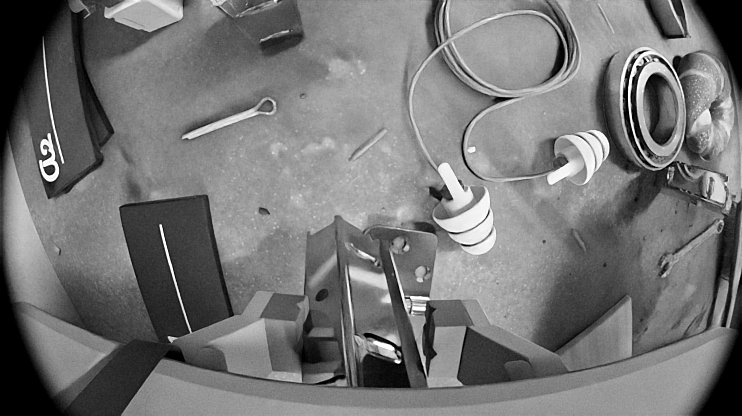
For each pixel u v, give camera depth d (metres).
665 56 0.183
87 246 0.163
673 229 0.227
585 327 0.233
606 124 0.188
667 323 0.265
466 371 0.080
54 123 0.126
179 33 0.143
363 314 0.096
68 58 0.117
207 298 0.175
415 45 0.164
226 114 0.160
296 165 0.172
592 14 0.169
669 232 0.227
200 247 0.167
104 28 0.131
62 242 0.158
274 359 0.083
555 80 0.168
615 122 0.178
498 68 0.172
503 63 0.172
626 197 0.207
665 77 0.162
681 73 0.178
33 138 0.123
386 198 0.183
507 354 0.068
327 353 0.081
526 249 0.203
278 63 0.157
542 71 0.176
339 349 0.080
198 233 0.165
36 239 0.162
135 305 0.178
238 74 0.155
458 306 0.090
